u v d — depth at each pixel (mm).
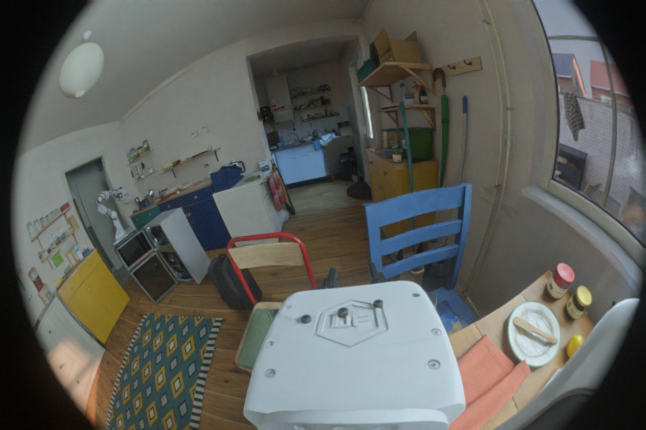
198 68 1514
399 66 835
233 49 1489
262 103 3411
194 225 1994
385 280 154
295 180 3702
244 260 764
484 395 135
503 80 402
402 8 733
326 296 117
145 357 696
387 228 1683
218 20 885
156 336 938
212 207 1917
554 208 306
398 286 114
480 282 834
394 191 1280
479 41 399
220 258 1230
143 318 1087
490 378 165
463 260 1020
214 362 847
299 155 3479
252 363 512
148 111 1601
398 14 819
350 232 2077
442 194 536
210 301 1395
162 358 755
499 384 136
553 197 342
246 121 1959
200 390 613
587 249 165
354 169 3550
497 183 617
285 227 2442
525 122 386
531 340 176
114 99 921
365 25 1428
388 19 976
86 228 1270
